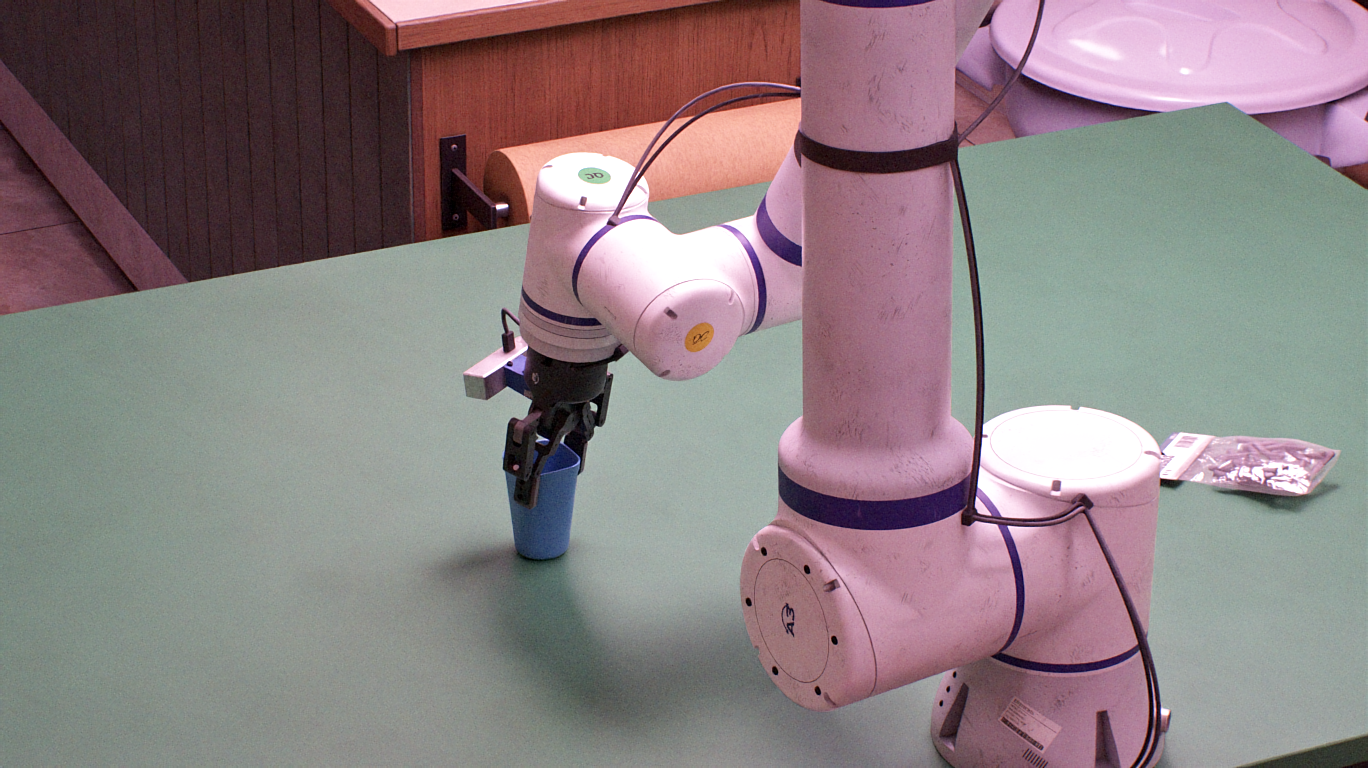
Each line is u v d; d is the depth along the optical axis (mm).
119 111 5407
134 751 3098
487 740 3118
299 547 3422
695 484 3541
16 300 5644
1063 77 4716
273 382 3734
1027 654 3013
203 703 3169
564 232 3176
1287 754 3109
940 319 2813
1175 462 3570
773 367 3775
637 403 3698
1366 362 3796
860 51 2700
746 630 3289
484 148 4312
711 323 3107
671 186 4248
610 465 3575
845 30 2698
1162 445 3611
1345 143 4725
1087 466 2971
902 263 2771
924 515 2843
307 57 4550
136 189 5402
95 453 3590
